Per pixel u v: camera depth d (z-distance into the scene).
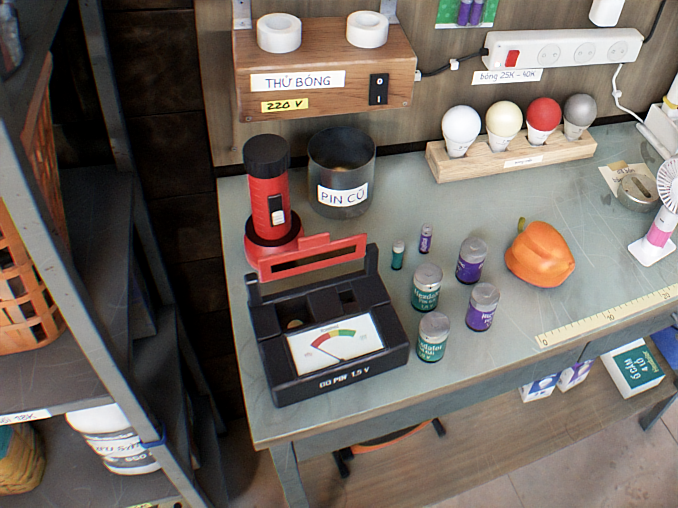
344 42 0.621
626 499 1.218
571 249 0.809
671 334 1.448
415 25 0.732
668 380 1.274
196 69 0.624
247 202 0.699
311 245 0.527
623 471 1.276
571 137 0.971
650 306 0.761
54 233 0.311
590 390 1.201
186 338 0.831
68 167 0.594
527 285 0.734
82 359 0.424
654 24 0.963
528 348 0.655
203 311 0.861
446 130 0.810
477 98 0.869
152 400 0.647
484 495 1.143
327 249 0.547
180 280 0.796
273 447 0.512
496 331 0.662
